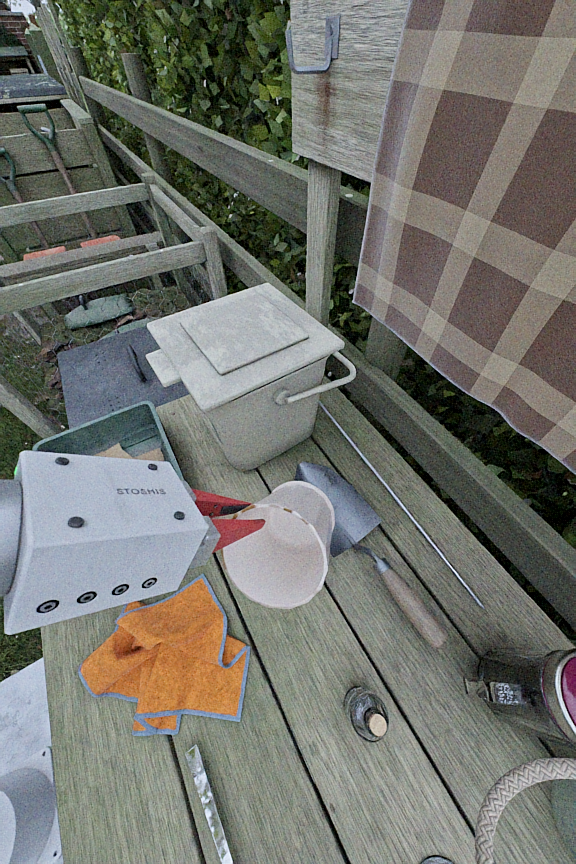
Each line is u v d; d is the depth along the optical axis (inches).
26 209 47.08
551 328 9.11
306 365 15.23
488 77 7.59
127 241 63.50
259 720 13.17
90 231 72.52
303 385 16.66
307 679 14.05
